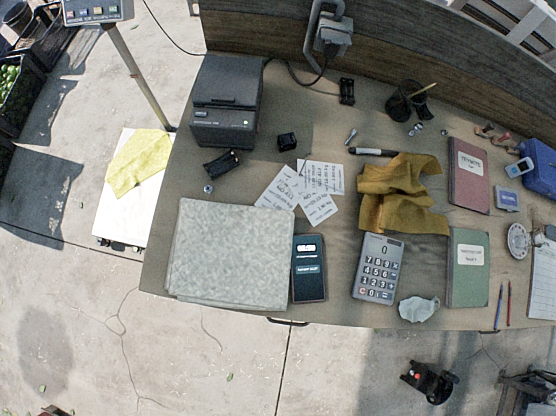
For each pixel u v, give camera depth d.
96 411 1.052
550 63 1.737
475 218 0.643
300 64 0.694
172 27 1.586
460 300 0.577
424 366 1.253
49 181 1.292
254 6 0.520
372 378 1.224
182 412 1.111
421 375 1.126
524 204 0.673
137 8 1.617
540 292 0.610
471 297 0.581
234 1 0.509
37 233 1.228
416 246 0.611
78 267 1.214
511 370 1.271
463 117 0.713
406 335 1.285
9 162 1.274
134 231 1.162
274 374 1.197
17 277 1.153
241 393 1.163
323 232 0.599
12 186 1.259
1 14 1.588
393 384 1.223
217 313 1.240
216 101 0.511
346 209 0.615
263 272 0.556
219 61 0.539
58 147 1.339
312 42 0.610
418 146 0.670
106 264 1.233
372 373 1.230
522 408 1.093
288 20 0.551
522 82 0.518
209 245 0.558
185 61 1.524
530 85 0.514
